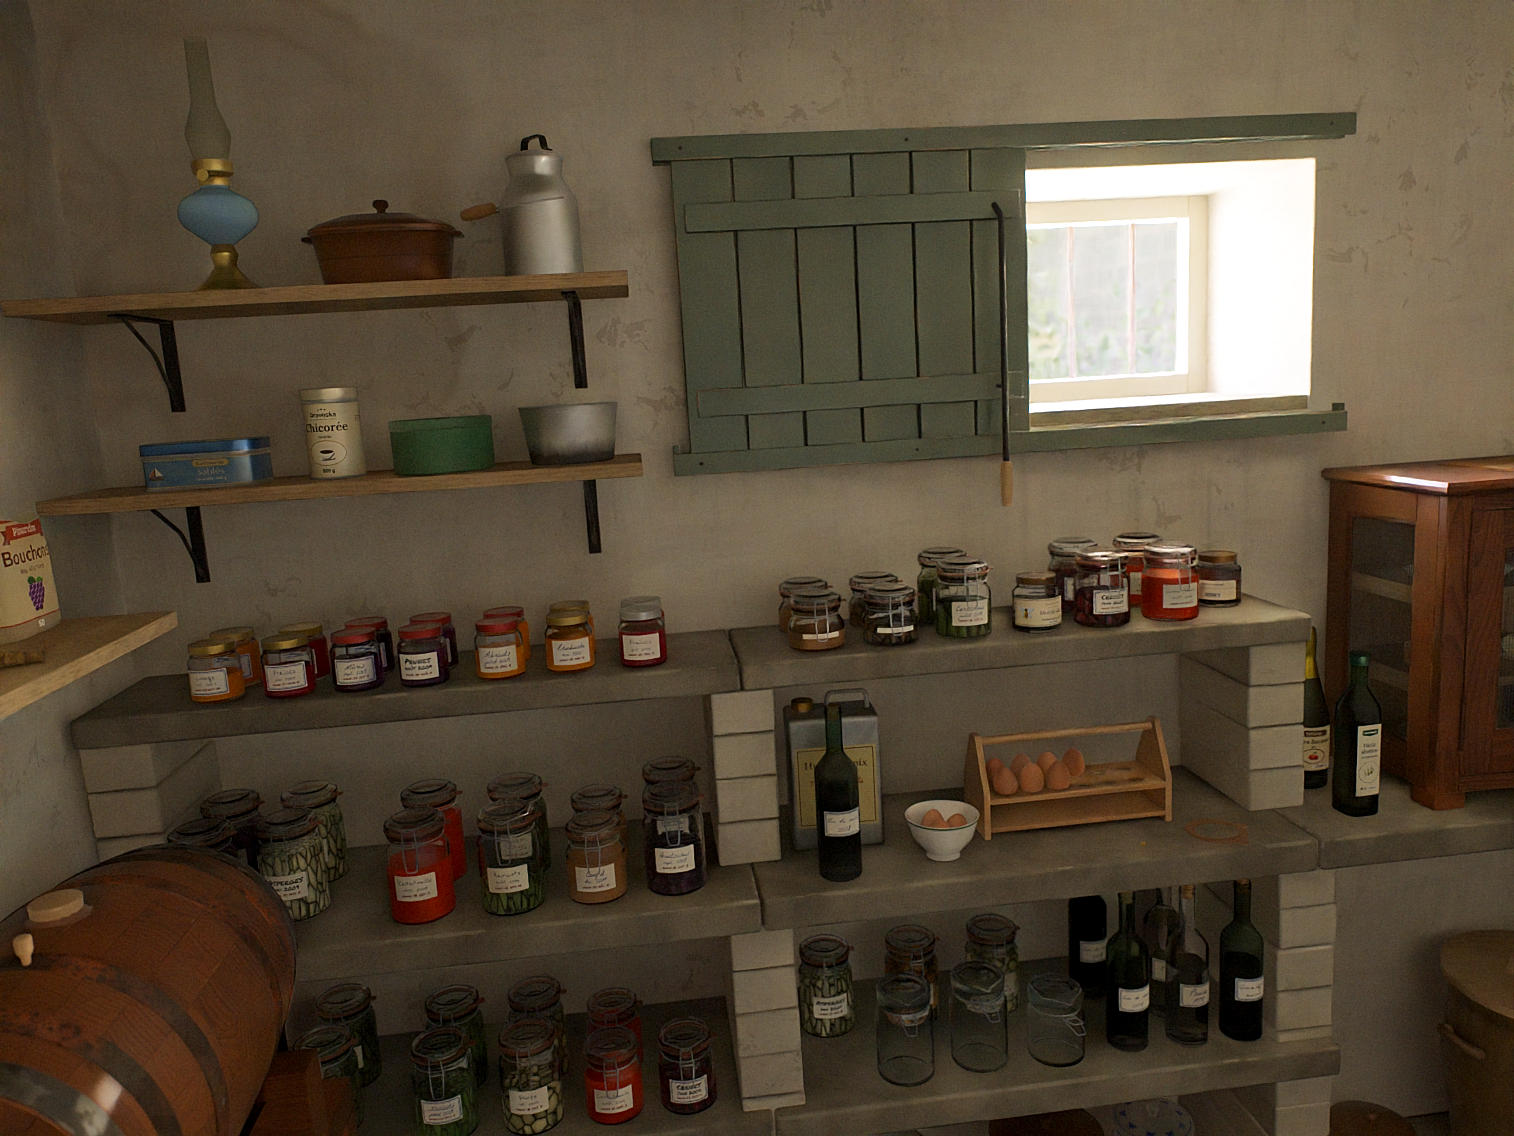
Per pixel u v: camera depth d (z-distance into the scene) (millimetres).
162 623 1548
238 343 1971
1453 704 1971
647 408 2070
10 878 1607
